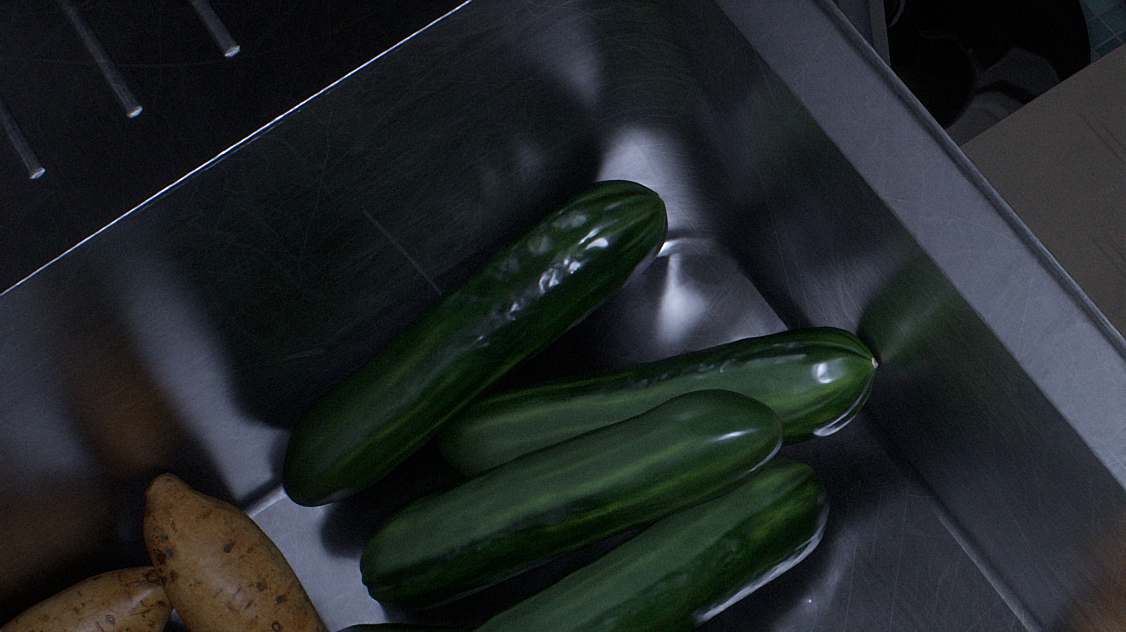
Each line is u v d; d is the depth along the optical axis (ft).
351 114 2.800
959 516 3.296
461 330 3.162
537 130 3.092
